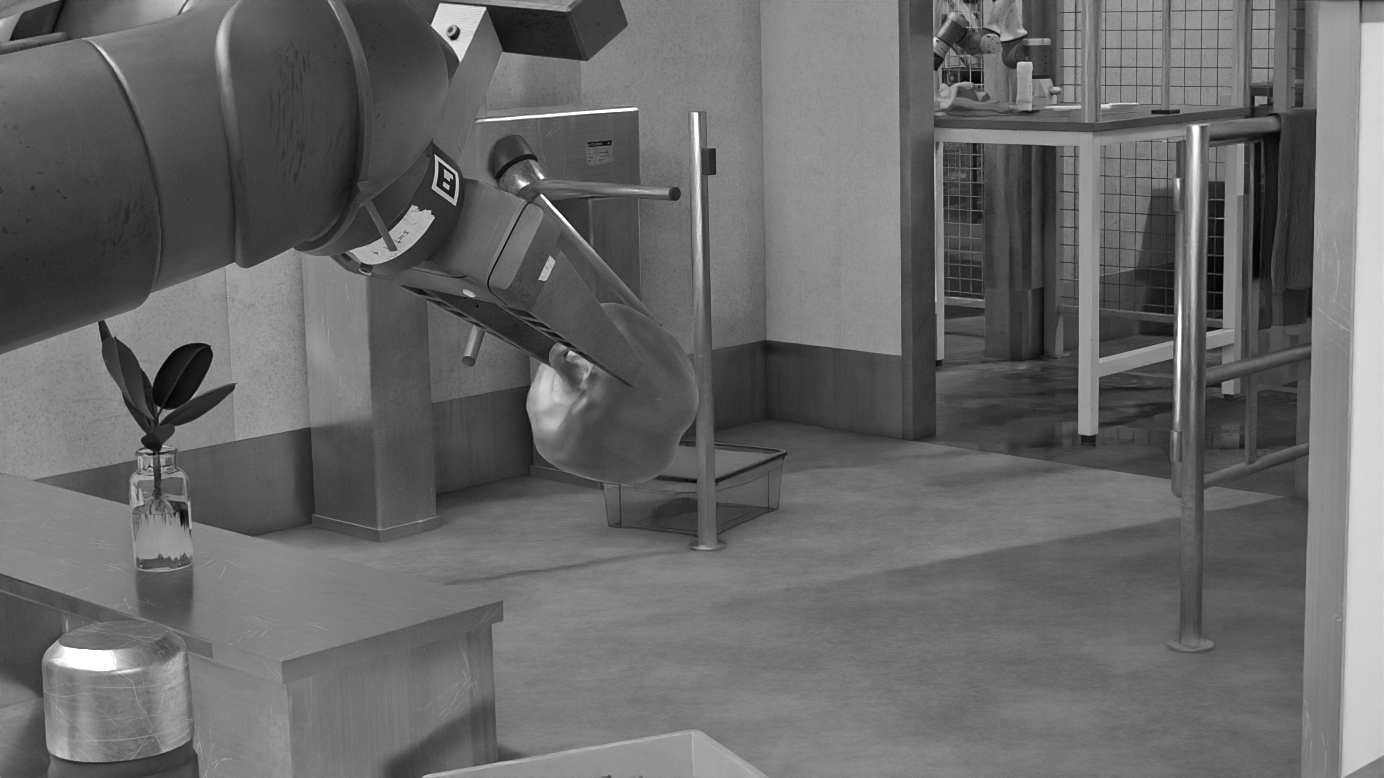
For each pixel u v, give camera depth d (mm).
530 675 4207
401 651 2938
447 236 915
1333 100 2124
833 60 6304
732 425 6562
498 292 909
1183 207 4152
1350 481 2176
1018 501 5526
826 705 3986
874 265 6307
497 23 930
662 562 5020
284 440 5396
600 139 5643
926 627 4457
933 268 6284
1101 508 5430
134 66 647
